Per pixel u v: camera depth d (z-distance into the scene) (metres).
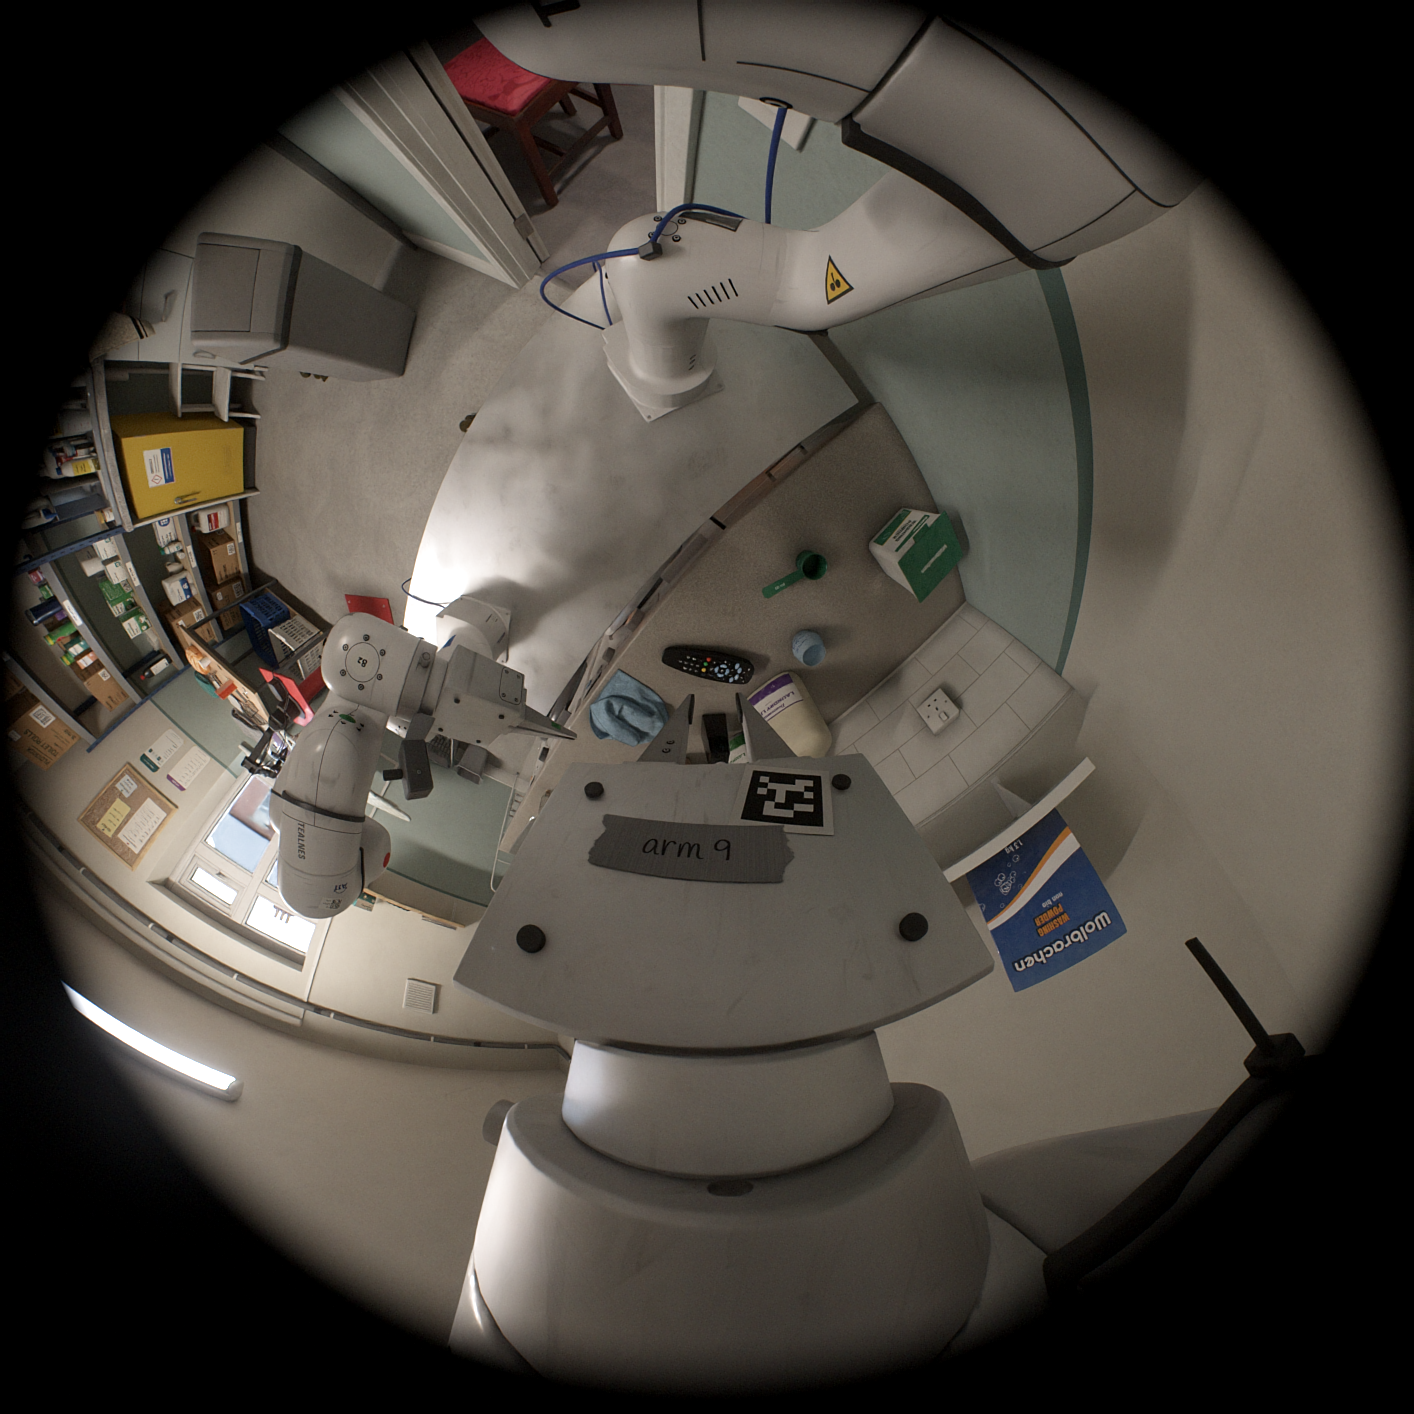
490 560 0.365
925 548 0.377
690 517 0.398
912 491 0.409
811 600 0.564
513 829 1.075
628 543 0.409
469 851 1.440
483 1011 0.666
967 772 0.459
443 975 0.670
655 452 0.320
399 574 0.919
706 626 0.573
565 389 0.221
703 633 0.582
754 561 0.498
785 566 0.510
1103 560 0.121
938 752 0.539
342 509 0.511
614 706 0.635
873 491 0.414
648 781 0.084
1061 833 0.177
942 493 0.376
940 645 0.640
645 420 0.283
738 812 0.071
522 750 1.990
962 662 0.568
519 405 0.216
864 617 0.605
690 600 0.532
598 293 0.122
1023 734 0.376
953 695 0.561
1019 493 0.201
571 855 0.055
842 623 0.610
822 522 0.457
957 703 0.545
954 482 0.319
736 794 0.078
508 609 0.431
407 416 0.430
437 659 0.178
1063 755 0.285
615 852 0.057
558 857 0.054
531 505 0.329
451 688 0.167
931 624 0.642
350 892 0.075
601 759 0.789
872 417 0.312
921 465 0.361
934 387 0.179
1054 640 0.308
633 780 0.084
